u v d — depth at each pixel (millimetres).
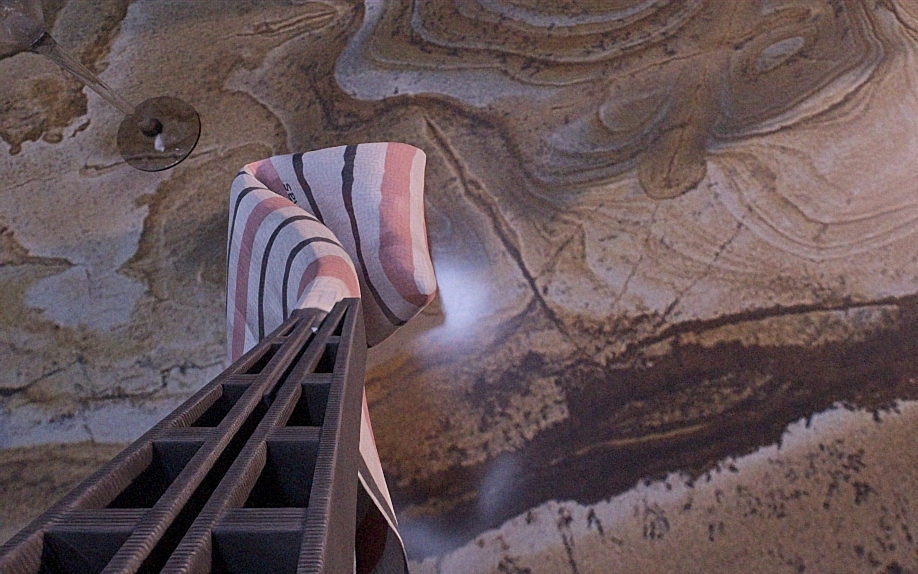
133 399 249
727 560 219
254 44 305
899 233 257
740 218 262
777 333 245
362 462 111
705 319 249
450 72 294
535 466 233
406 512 230
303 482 55
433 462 235
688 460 231
